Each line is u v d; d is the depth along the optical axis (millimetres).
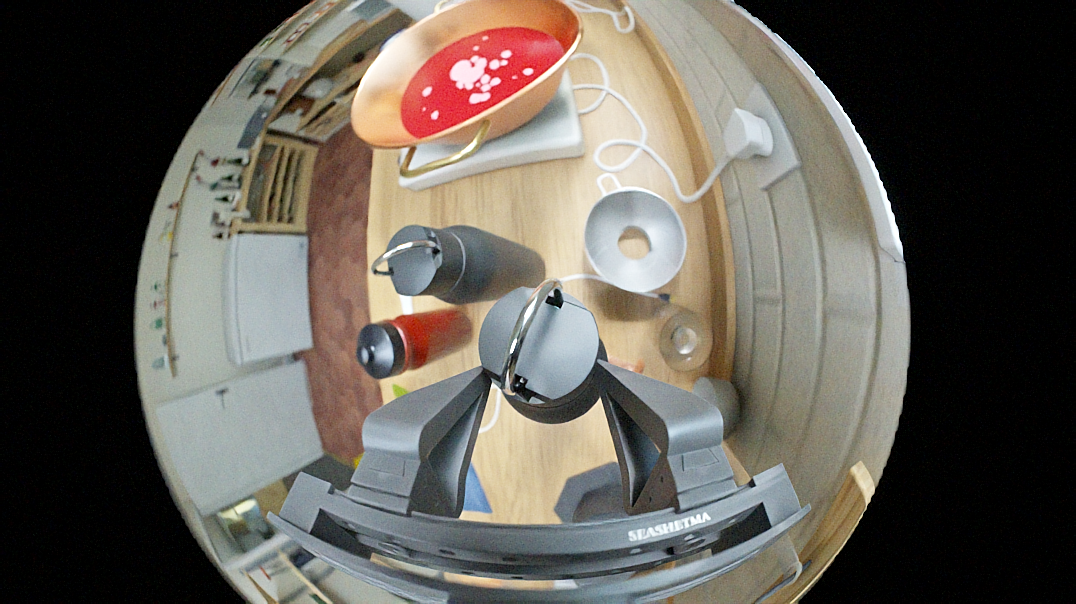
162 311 536
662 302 373
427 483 72
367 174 1601
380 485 61
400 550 57
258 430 1521
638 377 107
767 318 199
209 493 660
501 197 424
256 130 1008
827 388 93
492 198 428
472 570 60
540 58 248
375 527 51
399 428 72
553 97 310
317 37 534
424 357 342
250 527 2650
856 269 57
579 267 404
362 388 1841
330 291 1838
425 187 437
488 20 233
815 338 114
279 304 1616
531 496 483
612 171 362
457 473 98
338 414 2021
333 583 712
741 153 145
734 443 256
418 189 440
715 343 333
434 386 106
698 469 59
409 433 71
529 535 52
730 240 269
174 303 719
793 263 140
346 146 1658
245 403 1432
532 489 480
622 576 263
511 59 259
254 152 1094
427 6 228
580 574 59
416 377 522
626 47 298
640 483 91
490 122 226
